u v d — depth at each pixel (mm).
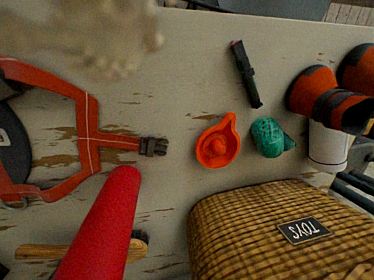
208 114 219
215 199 272
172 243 324
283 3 478
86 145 195
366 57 205
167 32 168
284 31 194
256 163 280
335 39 214
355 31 215
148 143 203
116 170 210
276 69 213
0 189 197
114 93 182
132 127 203
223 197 273
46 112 175
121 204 156
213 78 200
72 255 107
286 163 298
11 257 249
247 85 205
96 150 202
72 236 258
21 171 192
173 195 269
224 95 213
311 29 201
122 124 199
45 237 247
